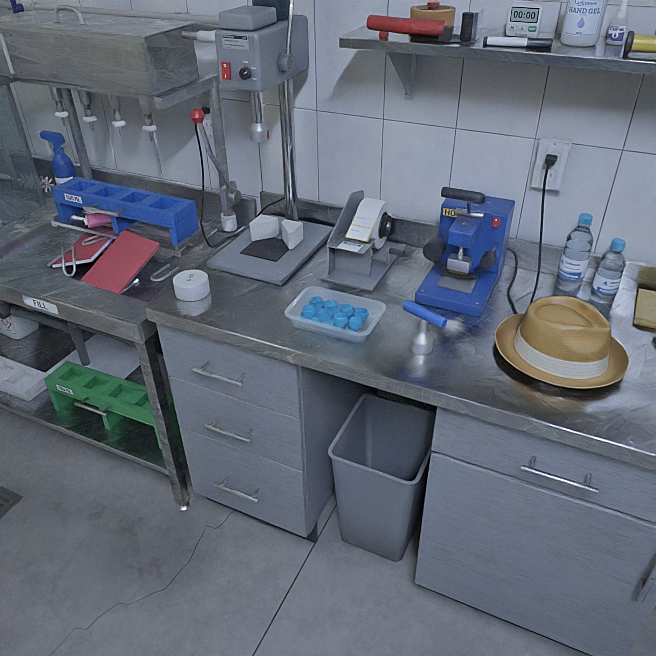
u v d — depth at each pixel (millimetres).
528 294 1556
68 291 1687
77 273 1862
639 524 1244
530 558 1446
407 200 1721
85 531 1984
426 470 1784
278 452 1653
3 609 1772
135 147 2053
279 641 1687
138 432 2076
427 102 1546
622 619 1423
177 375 1660
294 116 1731
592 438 1153
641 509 1221
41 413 2157
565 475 1258
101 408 2029
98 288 1698
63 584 1833
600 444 1153
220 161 1820
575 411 1208
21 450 2276
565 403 1227
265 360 1468
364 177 1741
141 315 1587
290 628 1716
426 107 1554
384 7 1467
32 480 2159
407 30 1272
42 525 2005
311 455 1684
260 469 1736
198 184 2022
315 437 1678
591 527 1306
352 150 1711
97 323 1620
